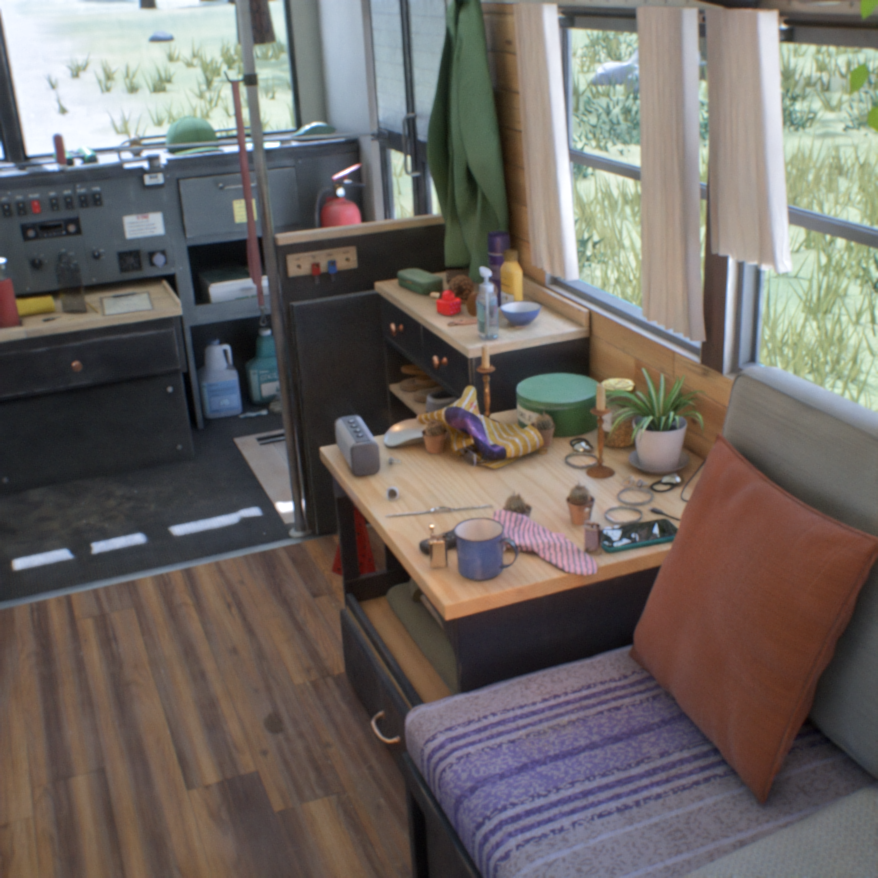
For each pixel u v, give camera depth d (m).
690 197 2.152
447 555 1.987
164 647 2.909
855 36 1.778
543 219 2.758
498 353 2.656
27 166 3.966
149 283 4.100
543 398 2.495
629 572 2.001
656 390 2.494
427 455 2.449
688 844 1.541
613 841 1.554
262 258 4.437
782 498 1.674
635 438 2.314
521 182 2.934
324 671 2.776
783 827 1.561
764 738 1.591
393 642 2.504
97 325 3.709
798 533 1.592
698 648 1.712
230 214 4.051
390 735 2.409
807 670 1.565
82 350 3.733
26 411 3.786
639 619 2.053
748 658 1.618
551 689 1.889
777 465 1.780
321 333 3.224
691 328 2.252
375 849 2.209
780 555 1.601
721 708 1.658
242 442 4.152
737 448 1.875
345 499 2.566
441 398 3.085
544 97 2.614
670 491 2.229
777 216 1.945
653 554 2.007
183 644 2.918
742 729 1.613
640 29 2.166
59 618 3.066
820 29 1.847
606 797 1.636
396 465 2.408
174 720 2.622
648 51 2.164
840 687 1.658
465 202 3.004
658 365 2.466
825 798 1.609
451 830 1.748
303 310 3.180
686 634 1.753
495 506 2.205
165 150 4.142
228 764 2.467
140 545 3.438
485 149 2.895
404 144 3.616
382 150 3.978
